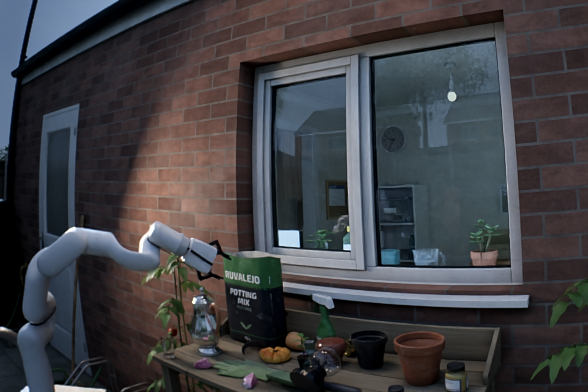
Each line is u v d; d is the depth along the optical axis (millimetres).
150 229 1149
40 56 2701
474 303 1278
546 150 1328
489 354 1127
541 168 1323
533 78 1380
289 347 1318
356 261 1578
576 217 1260
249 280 1369
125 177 2057
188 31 2024
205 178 1803
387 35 1656
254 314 1341
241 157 1786
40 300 862
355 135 1668
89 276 2117
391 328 1344
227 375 1031
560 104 1336
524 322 1251
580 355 936
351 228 1623
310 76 1807
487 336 1236
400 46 1682
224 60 1877
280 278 1421
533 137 1349
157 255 1120
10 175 2862
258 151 1825
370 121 1679
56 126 2559
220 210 1741
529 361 1218
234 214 1708
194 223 1791
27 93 2982
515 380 1219
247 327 1344
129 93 2158
